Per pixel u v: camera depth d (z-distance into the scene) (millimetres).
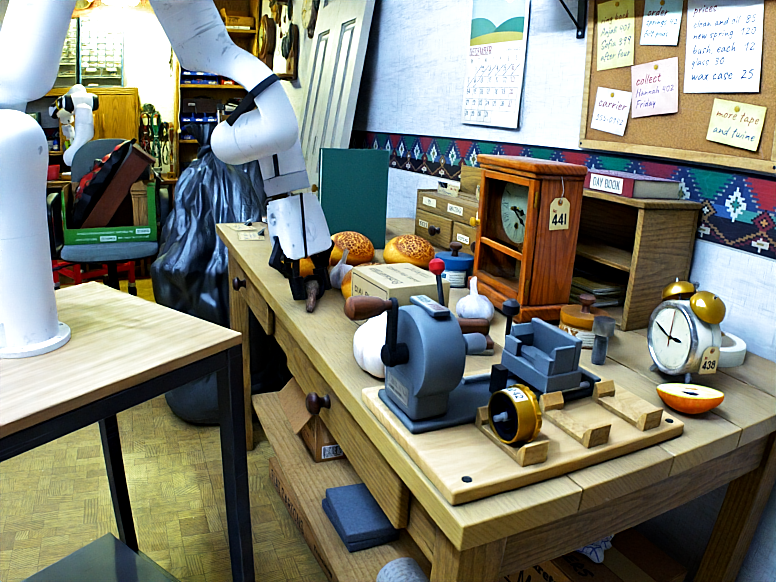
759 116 755
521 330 644
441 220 1407
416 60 1793
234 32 3836
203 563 1310
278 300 977
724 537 779
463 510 451
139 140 4069
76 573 929
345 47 2079
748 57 756
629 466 513
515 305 673
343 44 2103
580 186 853
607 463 519
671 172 942
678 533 954
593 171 943
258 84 768
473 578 510
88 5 3445
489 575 518
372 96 2143
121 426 1908
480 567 508
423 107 1778
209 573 1279
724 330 862
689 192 910
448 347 517
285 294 1012
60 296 913
